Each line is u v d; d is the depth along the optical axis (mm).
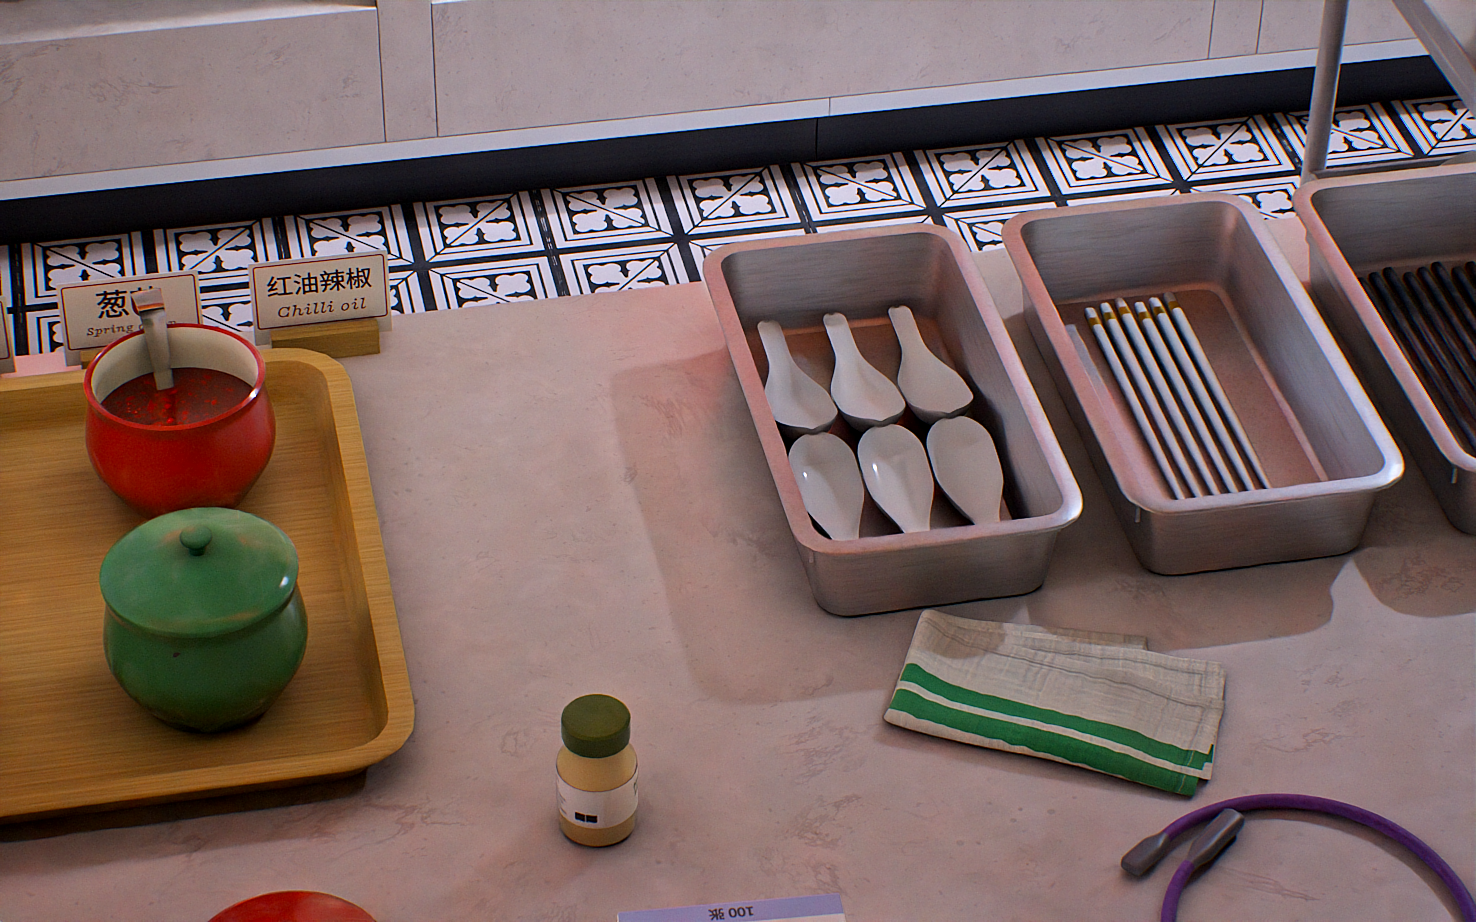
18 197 3800
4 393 2133
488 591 2026
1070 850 1856
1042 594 2027
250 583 1873
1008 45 3941
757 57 3883
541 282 3856
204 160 3821
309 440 2135
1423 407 2069
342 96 3805
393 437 2144
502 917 1813
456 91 3831
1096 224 2239
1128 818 1876
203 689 1874
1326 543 2046
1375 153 4083
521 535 2068
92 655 1972
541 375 2197
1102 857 1852
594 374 2199
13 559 2040
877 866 1845
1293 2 3985
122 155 3794
